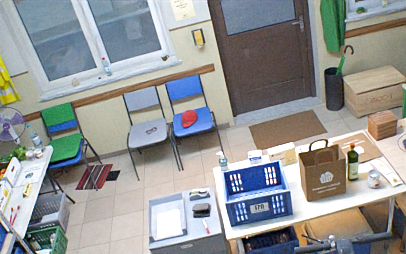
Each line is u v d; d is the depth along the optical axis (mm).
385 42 4252
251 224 2410
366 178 2480
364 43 4237
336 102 4367
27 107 4257
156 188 4078
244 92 4673
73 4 3762
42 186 4442
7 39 3801
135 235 3593
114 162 4642
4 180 3335
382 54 4335
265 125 4526
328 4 3850
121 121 4488
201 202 2703
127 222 3759
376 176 2331
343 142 2806
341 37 4125
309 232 2745
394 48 4305
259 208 2358
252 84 4637
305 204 2435
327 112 4458
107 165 4591
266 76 4596
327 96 4385
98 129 4515
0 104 4197
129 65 4218
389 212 2493
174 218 2628
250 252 2630
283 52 4444
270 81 4638
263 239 2950
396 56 4366
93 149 4482
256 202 2329
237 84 4617
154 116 4496
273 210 2375
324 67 4361
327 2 3842
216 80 4321
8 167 3426
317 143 2883
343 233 2643
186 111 4133
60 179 4613
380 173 2465
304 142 4120
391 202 2433
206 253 2542
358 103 4102
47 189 4429
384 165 2493
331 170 2308
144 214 3798
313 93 4749
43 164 3571
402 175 2416
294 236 2678
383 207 3162
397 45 4286
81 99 4262
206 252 2536
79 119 4415
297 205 2445
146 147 4714
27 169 3567
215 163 4189
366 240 1576
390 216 2508
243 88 4655
